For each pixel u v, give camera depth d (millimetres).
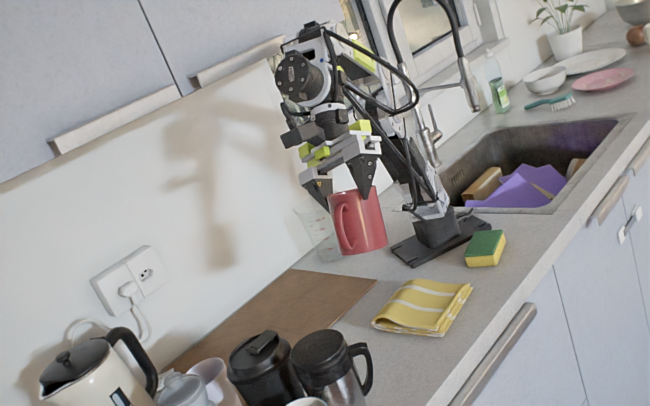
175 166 1320
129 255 1236
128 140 1244
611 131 1603
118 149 1229
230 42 1005
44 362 1131
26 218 1107
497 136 1949
